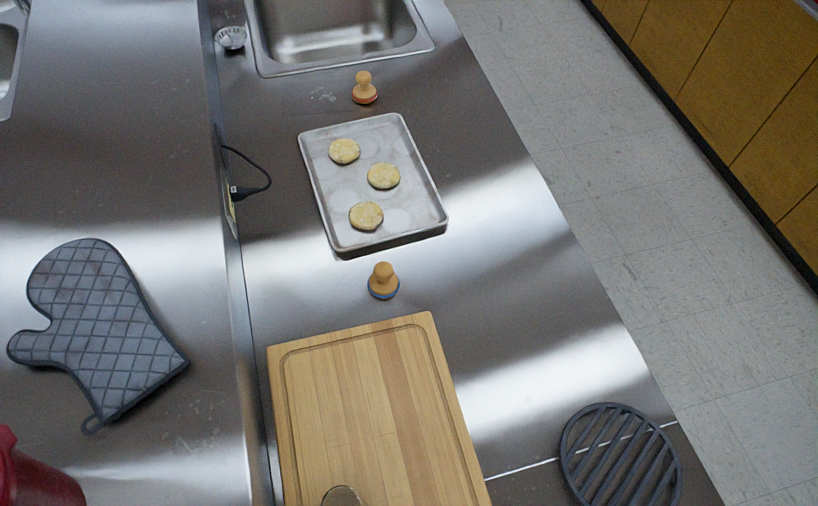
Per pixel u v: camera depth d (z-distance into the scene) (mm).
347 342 841
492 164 1115
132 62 1053
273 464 779
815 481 1639
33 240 814
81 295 733
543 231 1021
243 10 1406
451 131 1168
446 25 1384
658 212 2216
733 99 2120
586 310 928
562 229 1025
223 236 827
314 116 1187
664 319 1940
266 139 1145
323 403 787
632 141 2444
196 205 857
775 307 1975
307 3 1542
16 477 480
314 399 790
